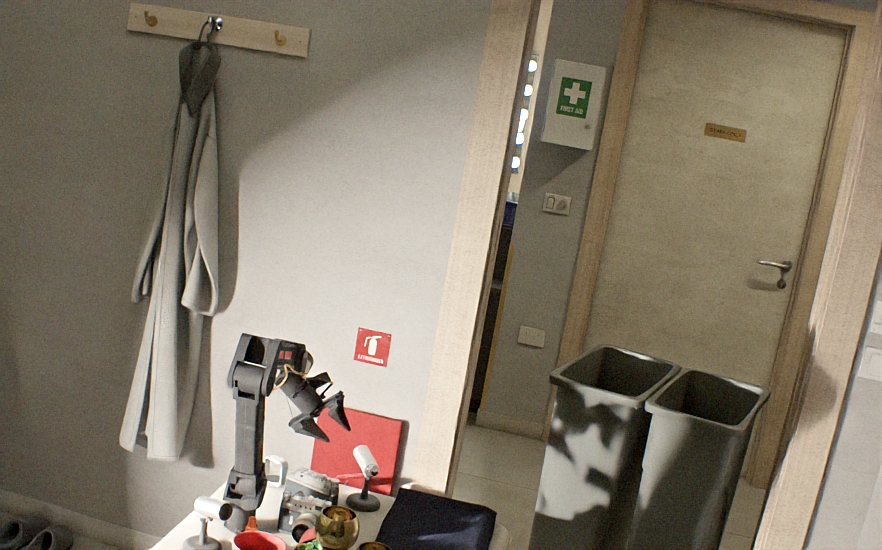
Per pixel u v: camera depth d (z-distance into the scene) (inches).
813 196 182.66
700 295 190.10
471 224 115.39
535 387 196.20
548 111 181.85
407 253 118.01
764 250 186.36
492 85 112.33
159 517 130.63
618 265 192.25
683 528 113.90
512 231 192.06
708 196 186.81
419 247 117.60
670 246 189.72
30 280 128.67
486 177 114.17
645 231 190.19
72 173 124.91
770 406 187.80
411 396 120.82
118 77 121.56
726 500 119.90
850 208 106.84
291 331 122.47
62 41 122.28
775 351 188.99
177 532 89.21
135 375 121.52
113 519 132.17
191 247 118.79
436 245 117.17
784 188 183.79
